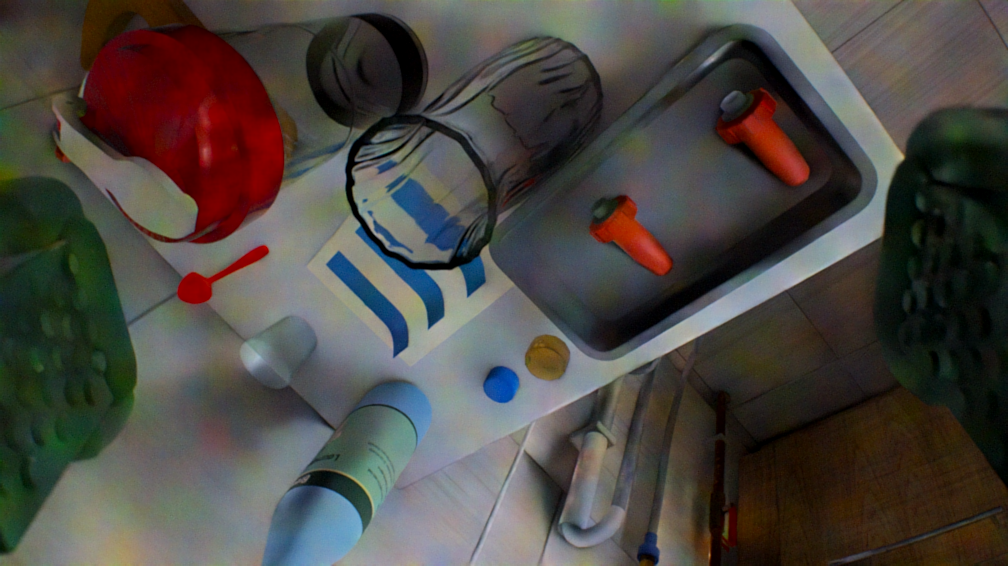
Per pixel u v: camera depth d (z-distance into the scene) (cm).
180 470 56.2
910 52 99.0
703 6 34.3
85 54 48.1
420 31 40.8
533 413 54.6
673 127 38.0
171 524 53.0
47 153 62.6
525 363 49.5
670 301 43.2
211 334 66.4
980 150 5.6
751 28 31.6
